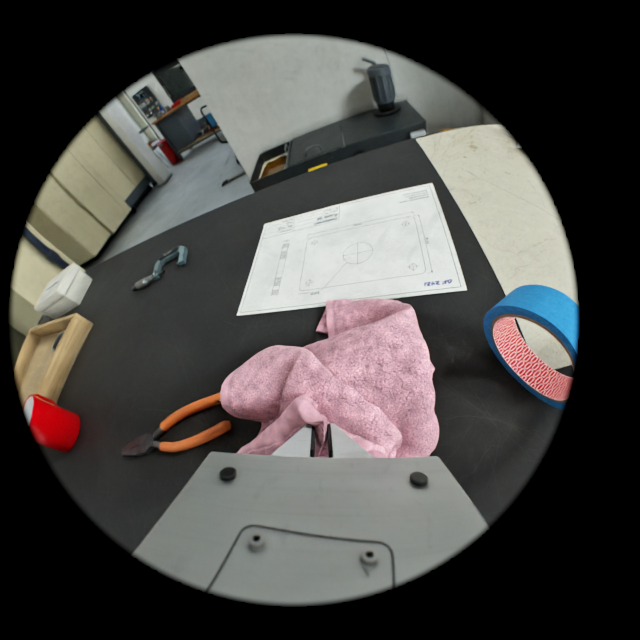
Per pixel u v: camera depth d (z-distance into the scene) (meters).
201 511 0.066
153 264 0.591
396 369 0.166
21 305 1.530
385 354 0.175
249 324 0.351
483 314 0.231
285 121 1.630
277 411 0.213
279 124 1.649
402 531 0.057
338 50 1.222
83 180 3.165
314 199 0.455
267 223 0.471
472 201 0.307
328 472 0.084
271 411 0.213
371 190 0.404
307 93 1.469
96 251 3.372
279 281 0.372
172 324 0.425
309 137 1.596
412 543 0.053
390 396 0.167
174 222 2.954
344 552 0.052
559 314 0.120
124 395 0.380
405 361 0.166
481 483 0.165
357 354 0.186
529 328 0.205
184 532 0.058
